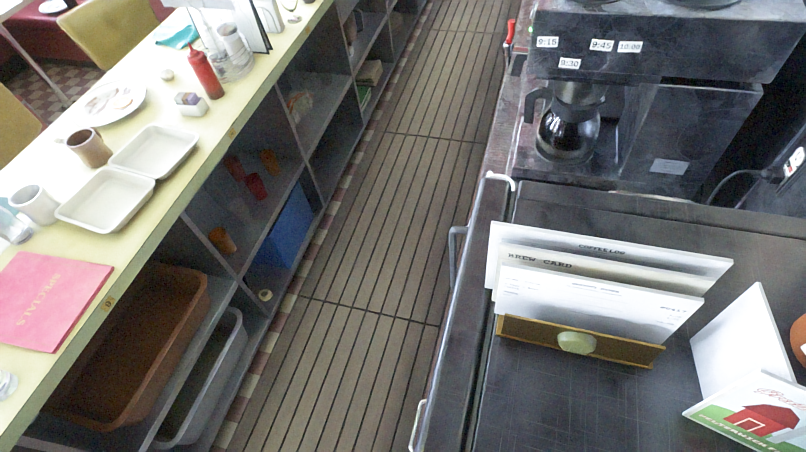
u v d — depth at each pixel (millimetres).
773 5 764
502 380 421
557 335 412
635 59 859
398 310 2002
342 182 2516
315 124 2112
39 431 1216
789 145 854
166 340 1498
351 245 2246
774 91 947
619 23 813
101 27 2042
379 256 2188
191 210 1855
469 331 455
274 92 1678
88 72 3516
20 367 985
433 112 2805
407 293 2049
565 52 887
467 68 3050
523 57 1029
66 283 1098
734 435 367
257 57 1661
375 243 2239
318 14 1854
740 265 468
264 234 1760
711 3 777
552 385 414
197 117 1474
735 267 467
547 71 931
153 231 1192
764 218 500
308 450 1687
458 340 451
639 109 1013
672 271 349
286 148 1940
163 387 1396
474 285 486
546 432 391
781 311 435
